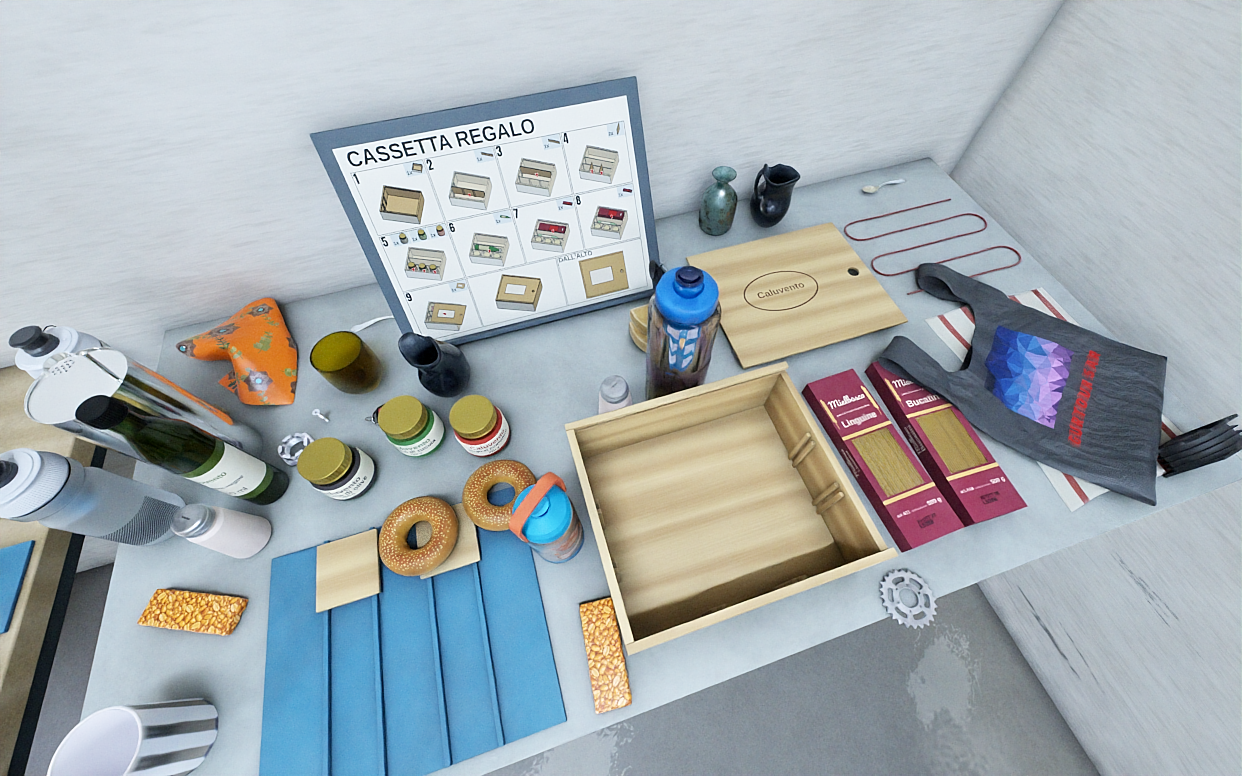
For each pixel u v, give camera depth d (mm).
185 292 773
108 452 1032
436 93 642
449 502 665
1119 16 760
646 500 657
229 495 672
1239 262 707
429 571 589
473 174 681
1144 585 957
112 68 522
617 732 1224
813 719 1235
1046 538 636
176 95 559
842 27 740
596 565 622
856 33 755
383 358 788
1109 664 1074
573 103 671
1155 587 939
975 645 1318
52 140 558
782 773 1180
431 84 631
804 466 654
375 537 625
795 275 853
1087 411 724
